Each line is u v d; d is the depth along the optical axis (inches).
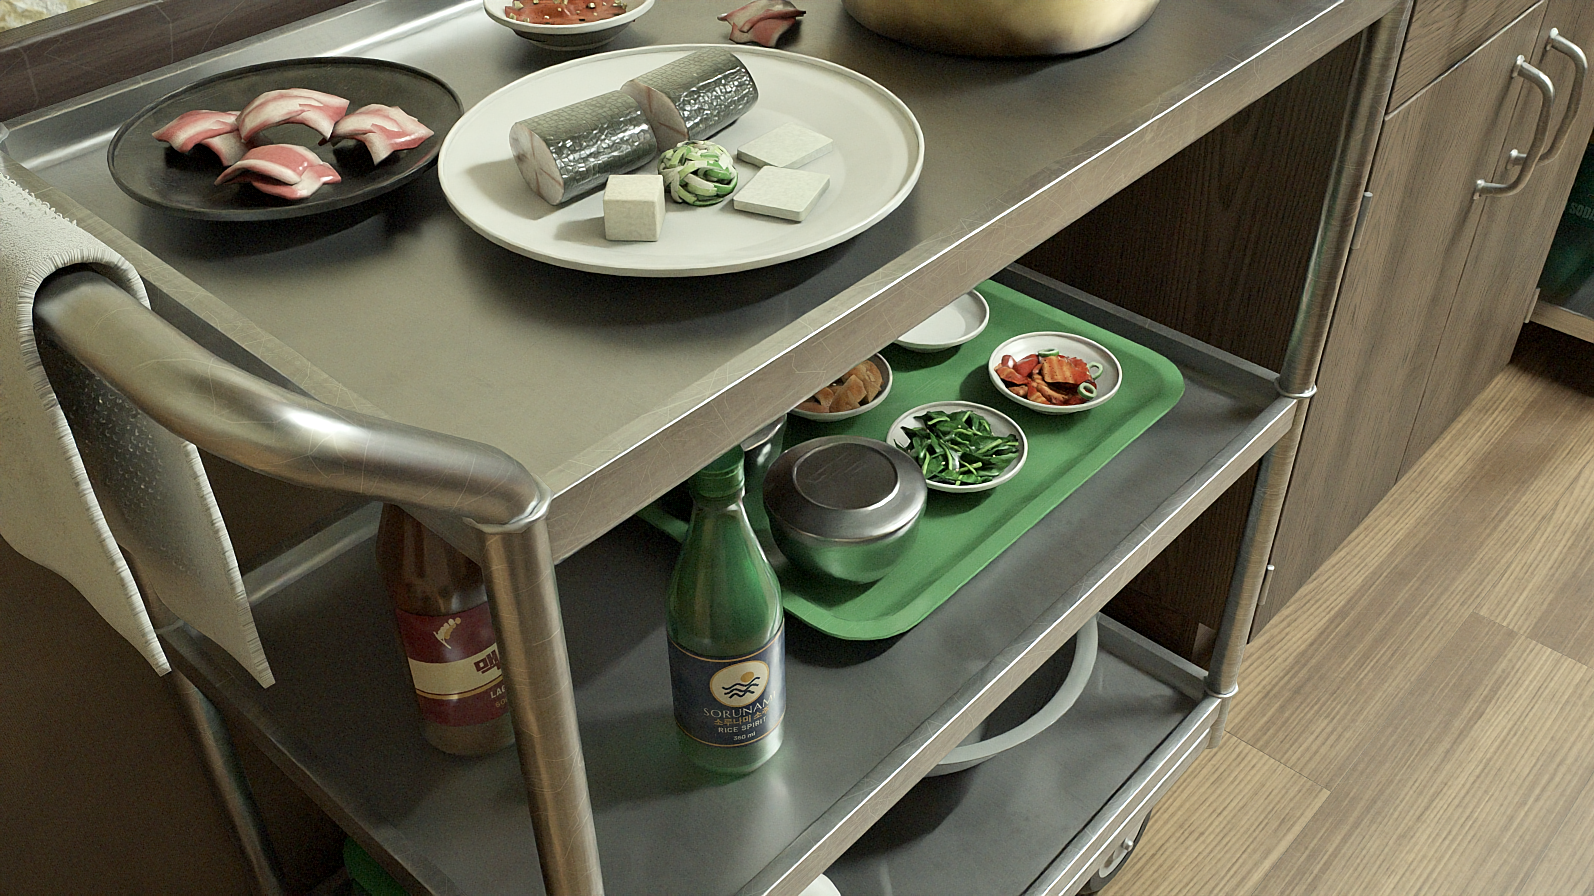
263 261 26.11
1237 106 30.83
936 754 33.51
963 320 46.83
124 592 19.73
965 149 29.12
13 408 19.08
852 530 35.80
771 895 30.06
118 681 38.29
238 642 22.18
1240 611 48.29
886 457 37.67
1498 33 50.65
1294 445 43.99
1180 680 52.28
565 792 22.58
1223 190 50.71
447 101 29.56
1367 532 70.40
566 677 21.36
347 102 28.77
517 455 21.68
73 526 19.84
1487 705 61.80
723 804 32.65
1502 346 72.73
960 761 44.14
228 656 36.39
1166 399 42.77
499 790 33.03
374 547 39.48
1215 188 50.90
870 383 43.39
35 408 18.12
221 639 22.78
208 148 28.91
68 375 22.32
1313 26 32.05
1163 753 48.93
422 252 26.29
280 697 35.31
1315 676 63.21
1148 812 54.75
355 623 37.24
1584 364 80.97
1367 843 56.45
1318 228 39.73
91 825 39.63
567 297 25.05
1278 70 31.63
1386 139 46.36
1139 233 54.05
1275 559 57.69
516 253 26.22
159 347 16.17
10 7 29.37
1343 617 65.96
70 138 29.40
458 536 20.25
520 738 21.88
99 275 17.64
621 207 25.41
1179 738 49.43
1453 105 50.09
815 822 31.18
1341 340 51.90
